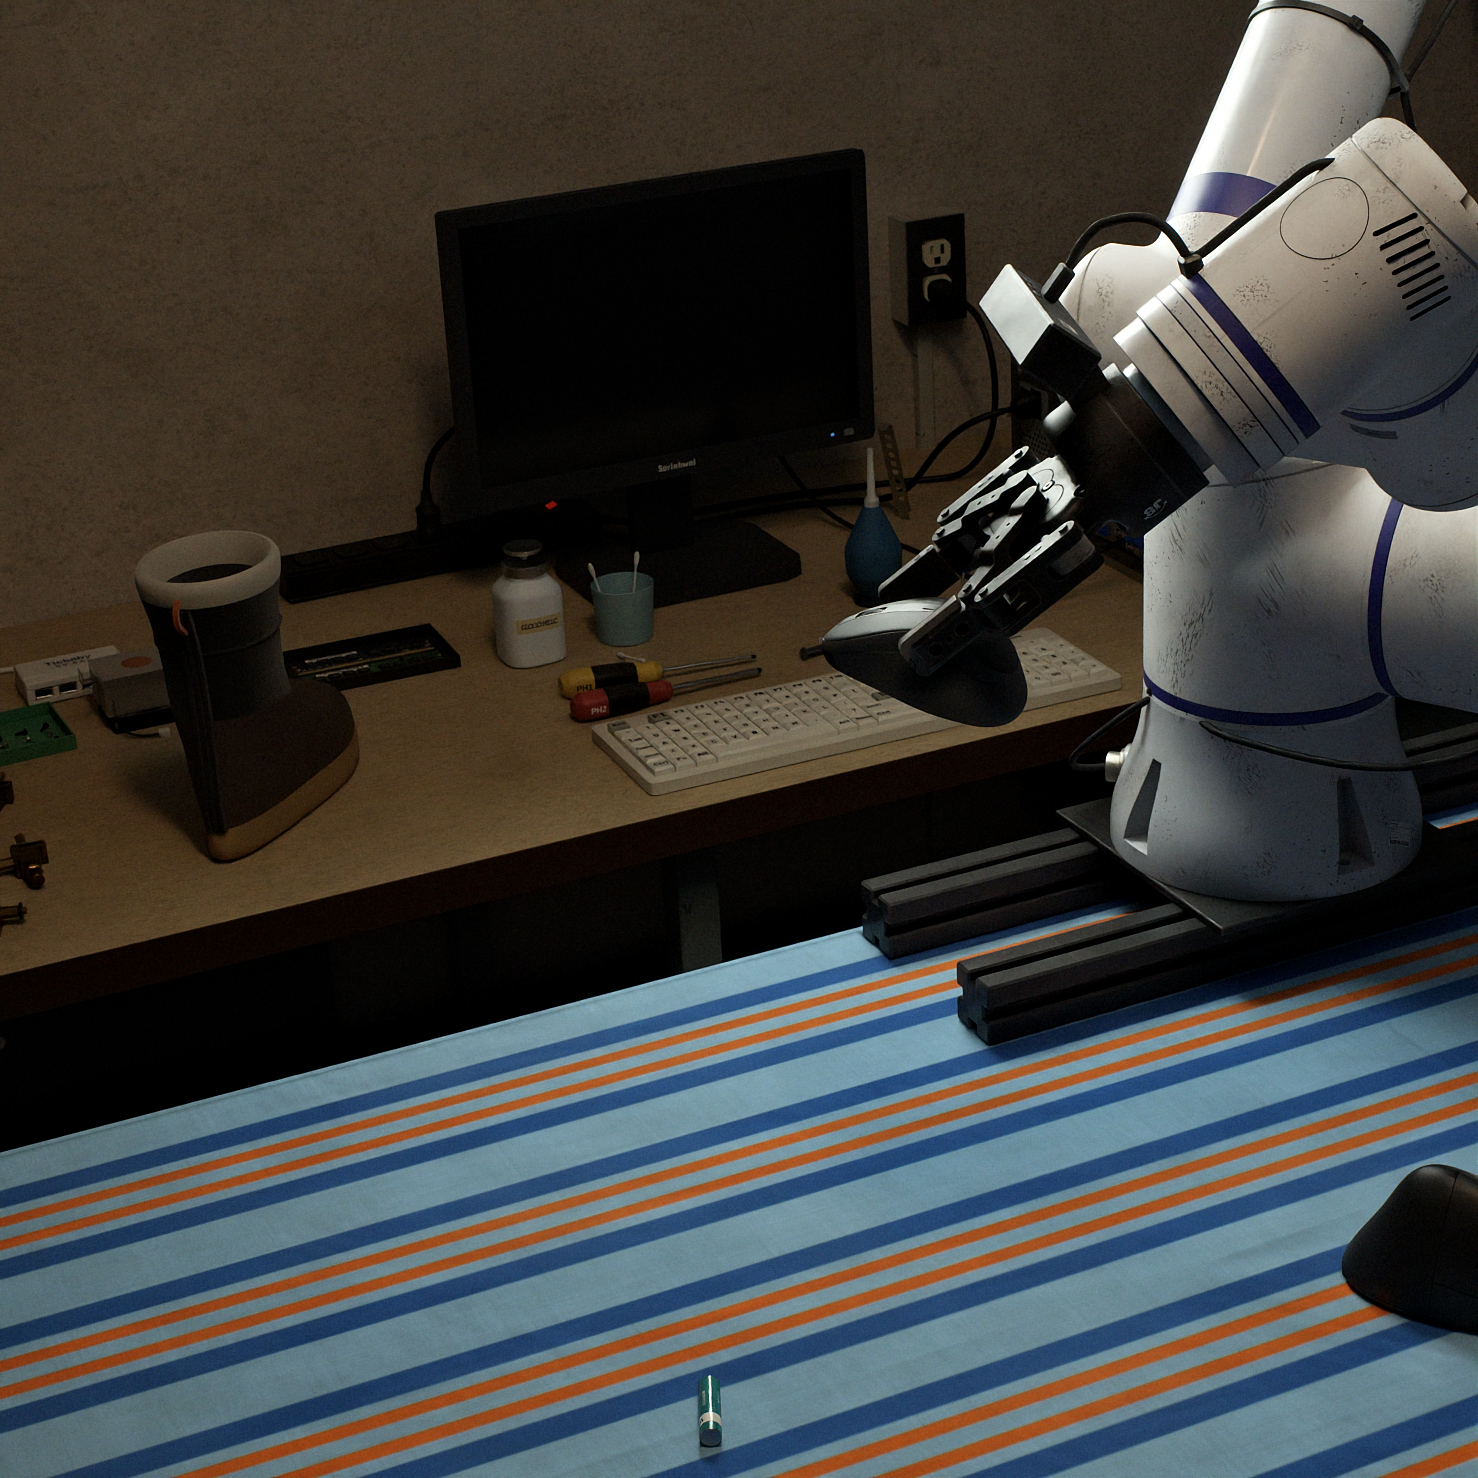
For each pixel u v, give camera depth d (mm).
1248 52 1566
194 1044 2960
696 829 2385
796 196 2796
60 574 2861
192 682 2262
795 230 2808
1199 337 1341
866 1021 1762
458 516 3022
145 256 2786
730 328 2816
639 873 3271
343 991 3162
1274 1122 1630
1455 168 3409
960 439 3244
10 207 2715
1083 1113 1650
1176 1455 1362
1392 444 1432
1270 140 1528
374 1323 1497
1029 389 2920
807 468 3179
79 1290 1538
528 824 2365
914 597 1456
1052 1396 1409
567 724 2553
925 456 3194
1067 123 3165
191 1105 1712
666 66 2944
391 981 3184
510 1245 1557
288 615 2842
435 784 2449
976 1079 1692
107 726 2606
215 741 2280
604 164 2953
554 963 3265
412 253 2899
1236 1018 1741
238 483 2907
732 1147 1637
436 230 2668
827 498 3080
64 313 2772
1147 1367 1426
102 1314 1516
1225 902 1781
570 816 2375
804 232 2813
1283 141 1527
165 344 2825
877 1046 1734
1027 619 1353
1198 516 1722
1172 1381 1415
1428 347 1358
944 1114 1658
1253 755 1764
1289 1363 1423
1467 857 1819
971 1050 1723
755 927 3364
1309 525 1692
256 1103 1710
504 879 2324
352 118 2825
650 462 2825
